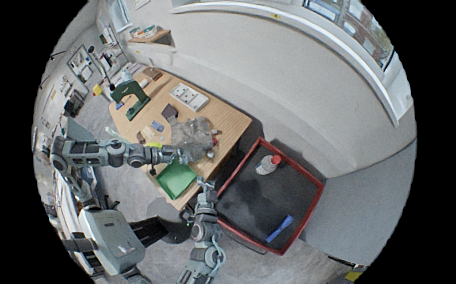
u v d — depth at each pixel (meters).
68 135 0.714
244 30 0.319
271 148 0.581
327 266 0.579
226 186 0.544
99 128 1.700
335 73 0.225
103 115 1.833
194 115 0.668
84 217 0.164
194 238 0.250
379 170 0.177
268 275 0.780
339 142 0.387
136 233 0.526
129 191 1.262
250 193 0.526
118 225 0.324
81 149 0.175
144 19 0.449
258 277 0.782
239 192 0.530
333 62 0.204
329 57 0.203
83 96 2.310
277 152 0.569
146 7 0.327
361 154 0.297
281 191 0.521
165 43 0.574
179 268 0.855
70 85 1.316
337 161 0.411
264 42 0.321
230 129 0.629
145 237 0.567
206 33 0.416
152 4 0.301
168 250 0.972
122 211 1.129
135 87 0.582
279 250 0.384
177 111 0.683
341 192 0.400
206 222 0.288
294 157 0.764
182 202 0.494
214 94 0.833
